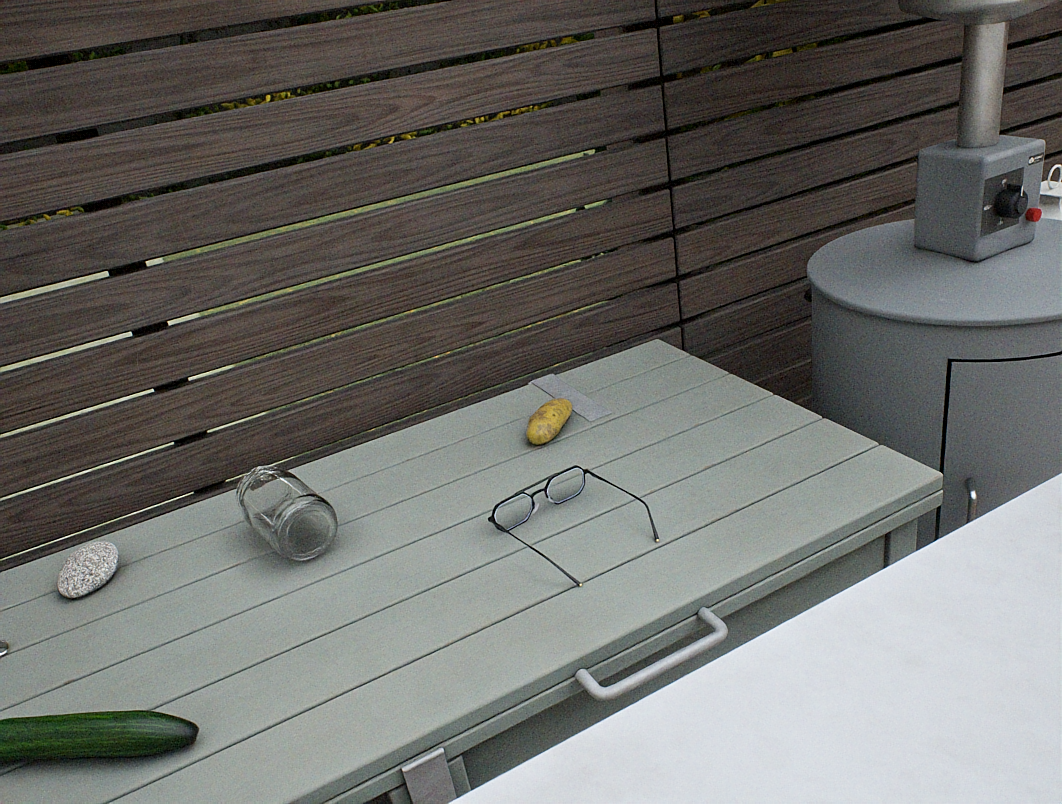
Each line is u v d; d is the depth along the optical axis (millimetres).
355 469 1200
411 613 913
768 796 530
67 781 773
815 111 1498
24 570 1086
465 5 1159
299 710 813
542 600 907
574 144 1303
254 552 1053
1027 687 575
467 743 795
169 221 1079
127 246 1067
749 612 965
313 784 734
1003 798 507
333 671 852
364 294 1229
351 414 1283
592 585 914
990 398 1149
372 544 1035
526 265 1335
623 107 1321
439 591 940
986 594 656
